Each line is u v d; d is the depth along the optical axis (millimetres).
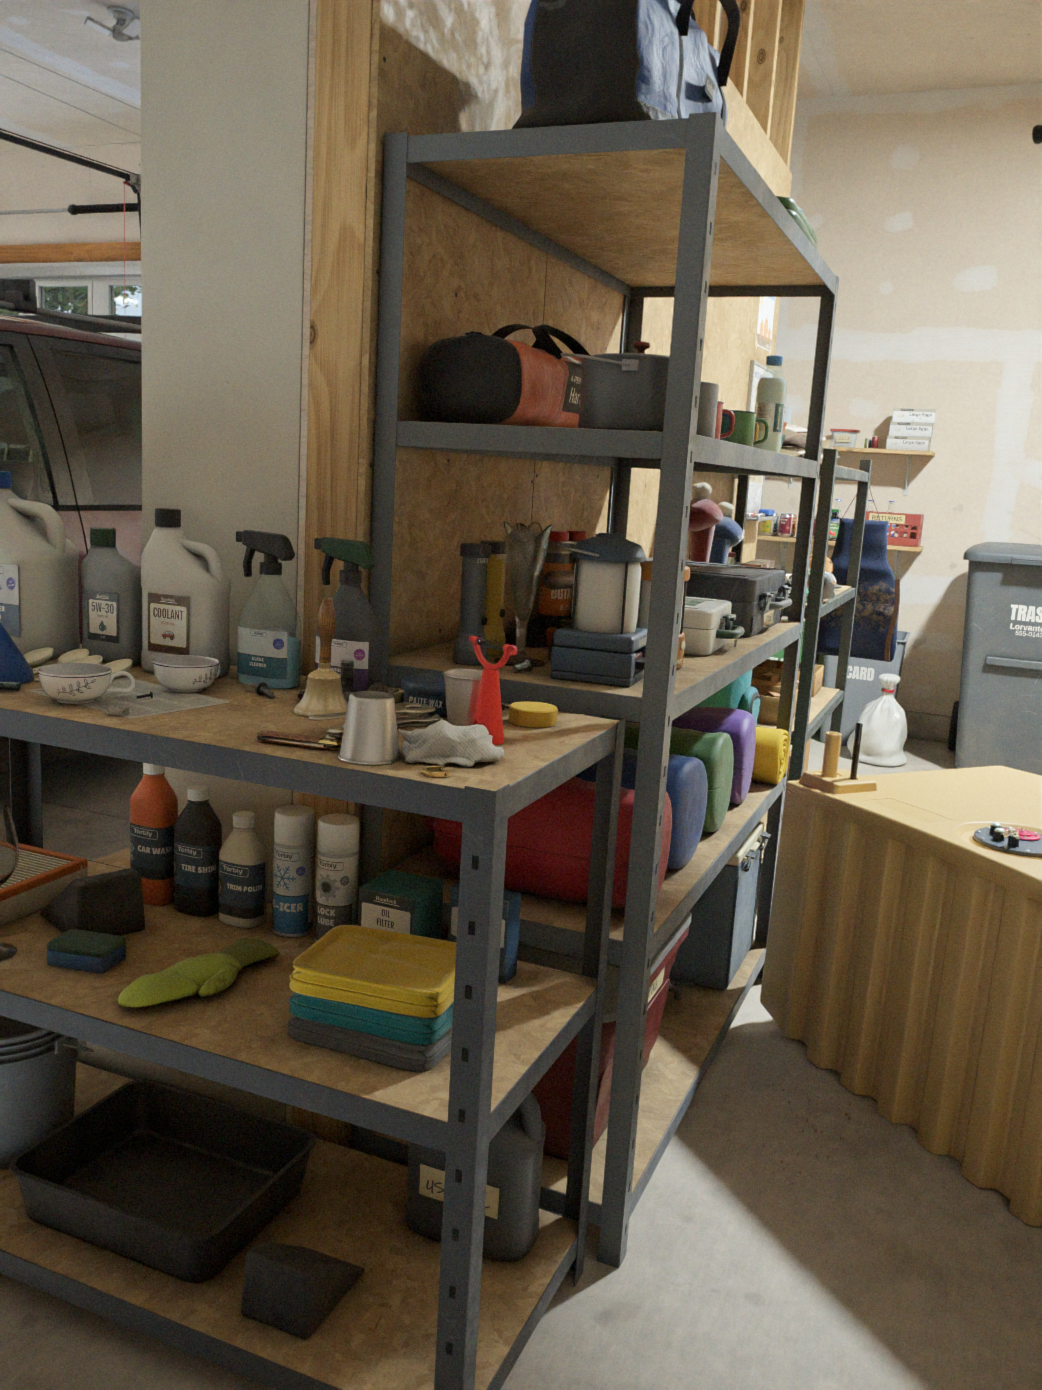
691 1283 1798
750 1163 2127
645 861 1698
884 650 4067
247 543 1714
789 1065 2498
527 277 2232
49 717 1456
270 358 1803
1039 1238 1959
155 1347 1606
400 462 1860
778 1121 2274
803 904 2530
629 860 1708
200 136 1791
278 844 1778
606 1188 1809
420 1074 1414
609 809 1668
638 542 3140
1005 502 5651
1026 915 1990
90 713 1487
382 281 1723
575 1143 1776
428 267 1865
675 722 2495
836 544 4077
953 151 5508
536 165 1751
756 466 2024
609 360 1634
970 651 5109
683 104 1744
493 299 2104
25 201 7727
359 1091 1368
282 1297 1520
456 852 1901
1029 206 5418
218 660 1762
